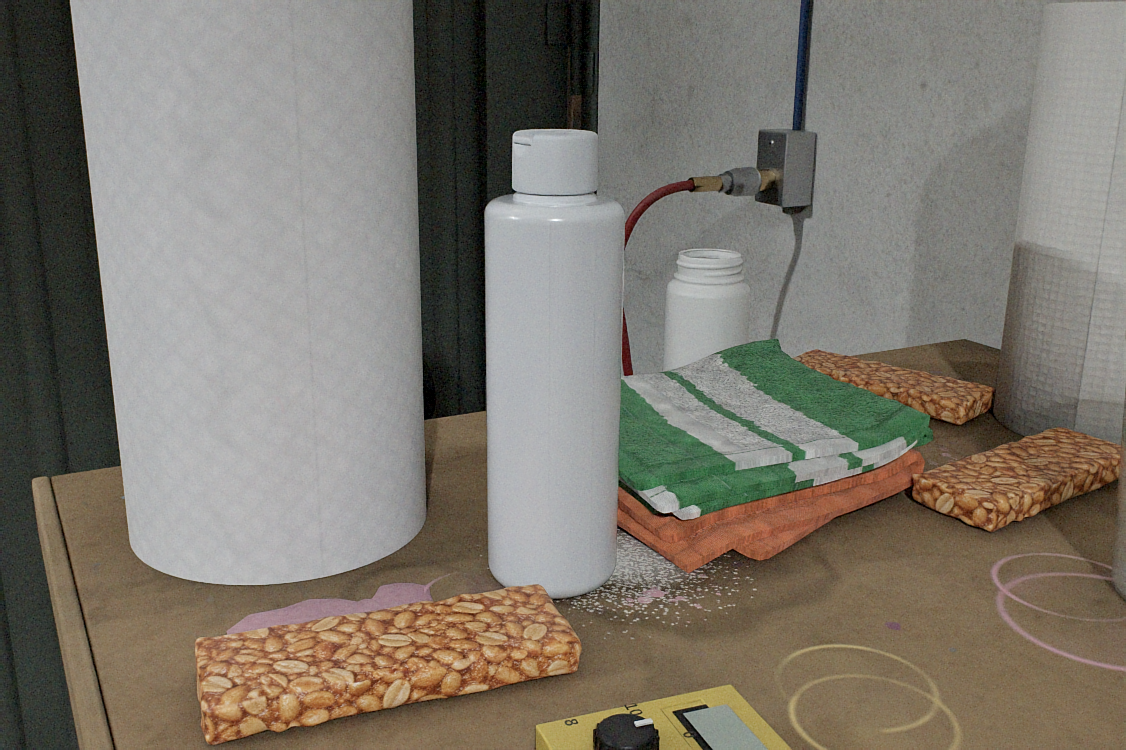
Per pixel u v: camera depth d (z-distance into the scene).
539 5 1.216
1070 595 0.431
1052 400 0.586
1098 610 0.420
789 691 0.366
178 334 0.405
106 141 0.398
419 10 1.158
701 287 0.620
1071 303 0.569
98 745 0.333
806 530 0.476
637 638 0.397
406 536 0.467
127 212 0.400
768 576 0.444
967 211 0.794
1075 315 0.569
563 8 1.229
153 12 0.373
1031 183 0.584
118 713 0.350
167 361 0.410
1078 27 0.544
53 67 0.984
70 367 1.053
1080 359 0.572
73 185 1.016
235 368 0.406
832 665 0.381
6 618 1.075
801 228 0.955
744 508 0.470
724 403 0.552
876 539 0.478
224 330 0.402
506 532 0.416
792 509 0.479
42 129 0.991
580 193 0.387
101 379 1.071
